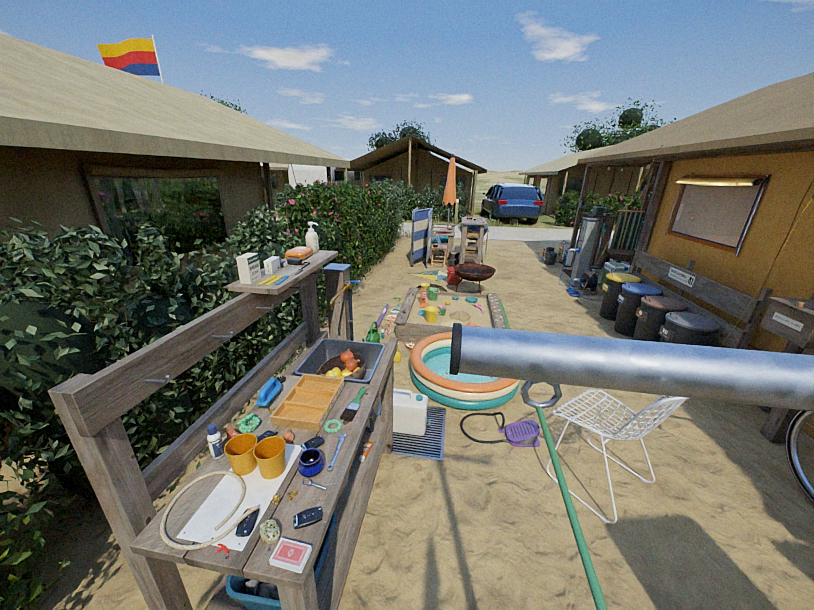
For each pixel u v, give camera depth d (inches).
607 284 169.42
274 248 117.51
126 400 31.31
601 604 5.09
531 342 8.33
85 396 27.70
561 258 290.87
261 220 126.36
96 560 62.53
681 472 83.71
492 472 82.68
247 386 54.87
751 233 120.68
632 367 7.85
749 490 79.14
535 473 82.60
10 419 44.79
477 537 67.71
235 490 39.88
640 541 67.59
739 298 109.66
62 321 55.26
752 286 118.00
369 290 209.97
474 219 229.86
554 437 94.11
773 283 110.55
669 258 164.86
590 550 65.80
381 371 64.56
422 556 64.23
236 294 96.49
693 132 168.29
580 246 218.75
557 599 58.06
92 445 29.92
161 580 38.41
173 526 35.78
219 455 44.13
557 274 252.27
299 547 33.39
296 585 31.31
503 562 63.47
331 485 40.81
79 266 51.83
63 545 64.92
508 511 73.07
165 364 35.35
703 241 143.47
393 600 57.47
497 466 84.44
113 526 34.47
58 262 50.59
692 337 114.15
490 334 8.57
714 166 140.99
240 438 43.46
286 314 112.14
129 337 71.27
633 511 73.62
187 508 37.71
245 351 103.02
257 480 41.23
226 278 92.68
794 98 147.86
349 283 80.28
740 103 207.49
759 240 117.45
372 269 256.36
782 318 84.61
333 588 50.01
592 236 212.40
